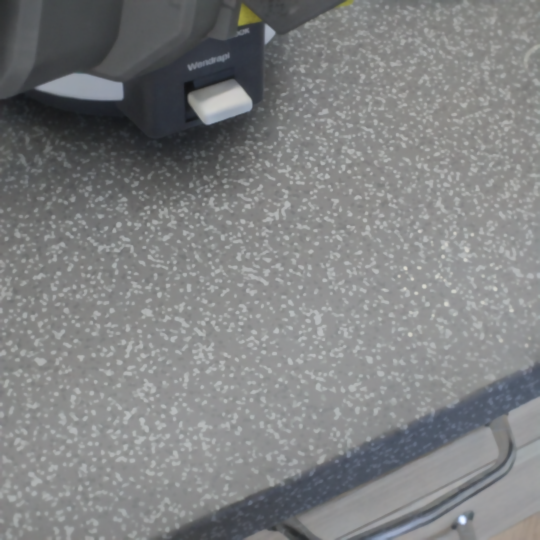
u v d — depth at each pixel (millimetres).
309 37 799
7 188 694
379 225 678
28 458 566
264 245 666
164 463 566
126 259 657
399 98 756
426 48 794
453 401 594
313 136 729
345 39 799
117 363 607
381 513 744
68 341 616
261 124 736
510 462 693
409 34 804
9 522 541
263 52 683
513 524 901
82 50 241
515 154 722
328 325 627
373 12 821
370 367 608
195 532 548
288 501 573
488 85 768
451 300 640
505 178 707
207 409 589
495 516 864
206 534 555
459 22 816
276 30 347
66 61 238
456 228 677
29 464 564
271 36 733
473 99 758
